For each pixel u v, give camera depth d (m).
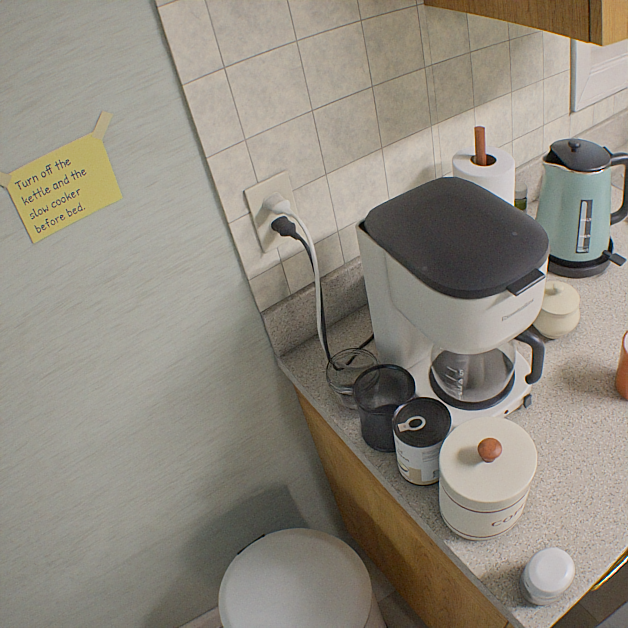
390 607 1.403
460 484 0.578
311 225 0.842
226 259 0.798
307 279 0.898
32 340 0.681
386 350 0.823
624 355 0.689
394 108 0.804
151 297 0.759
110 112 0.585
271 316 0.879
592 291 0.905
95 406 0.800
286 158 0.751
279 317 0.890
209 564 1.226
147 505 0.988
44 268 0.641
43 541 0.882
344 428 0.813
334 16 0.662
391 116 0.810
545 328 0.822
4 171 0.545
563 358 0.817
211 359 0.885
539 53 0.910
